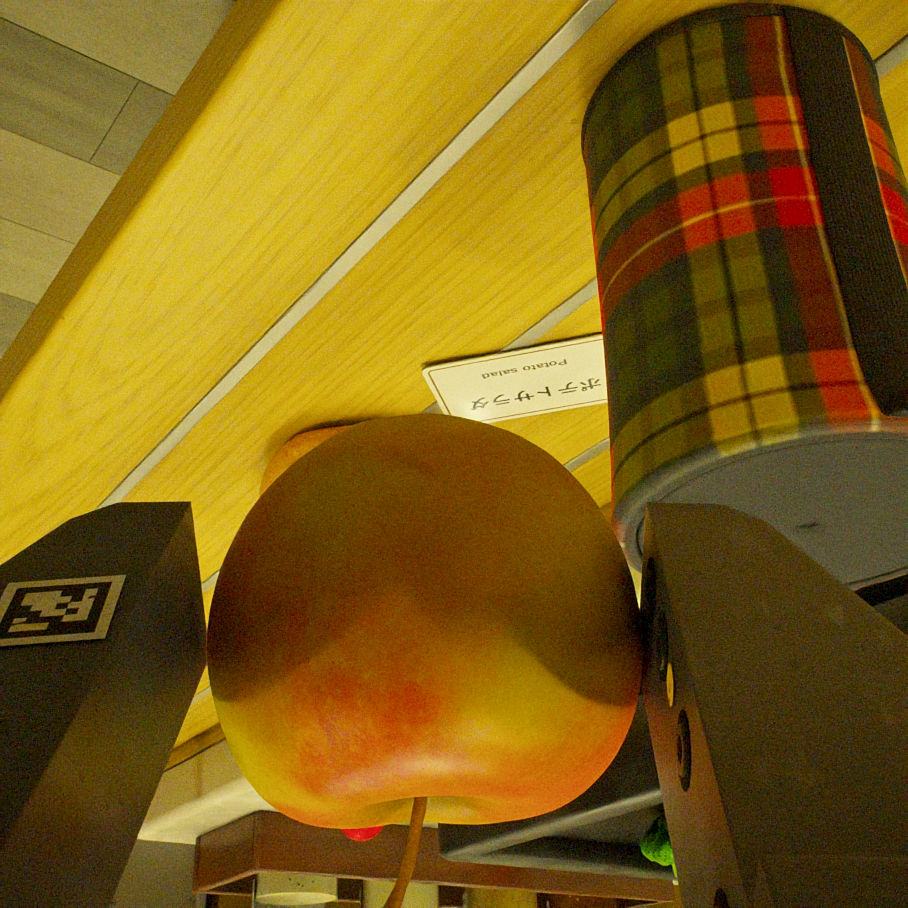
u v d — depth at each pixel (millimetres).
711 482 231
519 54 288
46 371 404
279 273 361
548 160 322
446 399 426
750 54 267
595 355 405
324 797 140
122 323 381
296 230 343
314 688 133
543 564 139
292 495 146
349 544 137
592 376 417
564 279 369
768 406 220
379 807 154
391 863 839
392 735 132
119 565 140
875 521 249
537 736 136
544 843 685
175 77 1249
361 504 140
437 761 134
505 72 293
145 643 136
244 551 145
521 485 146
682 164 260
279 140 311
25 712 114
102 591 134
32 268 1522
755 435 218
